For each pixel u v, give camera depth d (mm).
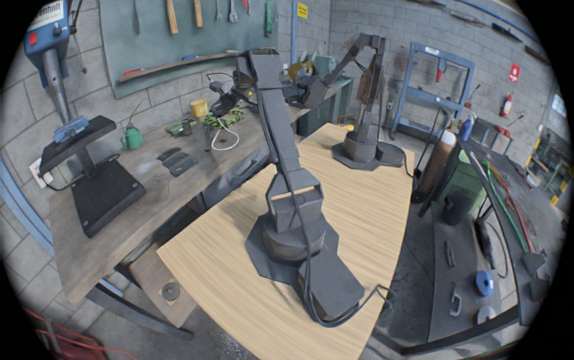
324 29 2526
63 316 448
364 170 638
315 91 624
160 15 656
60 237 321
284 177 321
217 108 711
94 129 333
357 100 3201
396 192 548
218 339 797
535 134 1348
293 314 288
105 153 710
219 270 356
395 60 2455
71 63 402
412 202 1640
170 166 617
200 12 787
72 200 451
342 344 237
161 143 774
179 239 409
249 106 1143
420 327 761
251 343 243
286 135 334
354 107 3305
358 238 421
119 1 435
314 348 236
